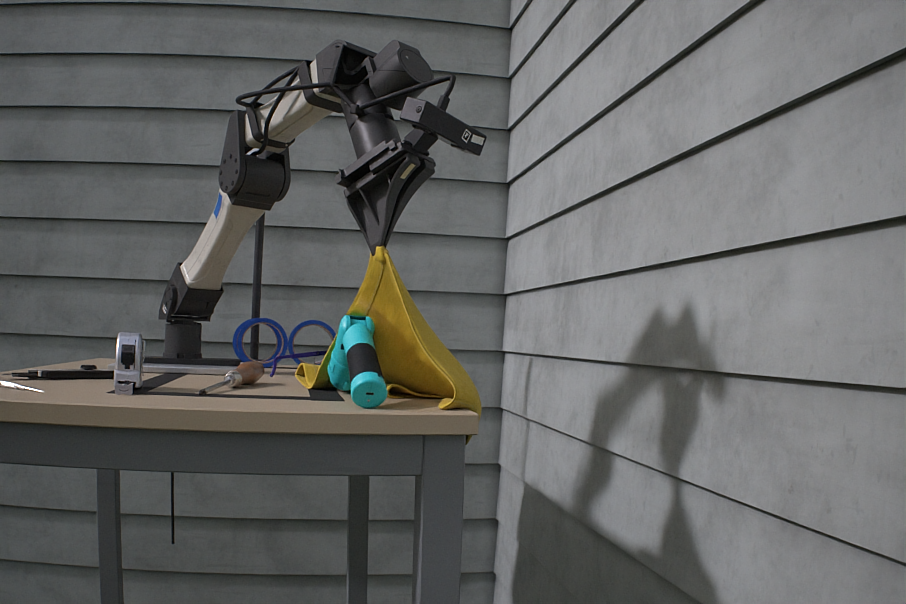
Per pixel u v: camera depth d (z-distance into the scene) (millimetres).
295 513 1737
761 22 756
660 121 1012
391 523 1787
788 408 704
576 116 1359
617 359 1134
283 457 643
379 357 812
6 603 1589
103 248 1677
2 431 588
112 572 1344
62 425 600
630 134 1118
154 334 1690
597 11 1257
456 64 1850
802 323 683
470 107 1855
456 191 1845
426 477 670
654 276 1034
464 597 1810
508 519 1717
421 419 661
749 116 777
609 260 1184
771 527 716
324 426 642
